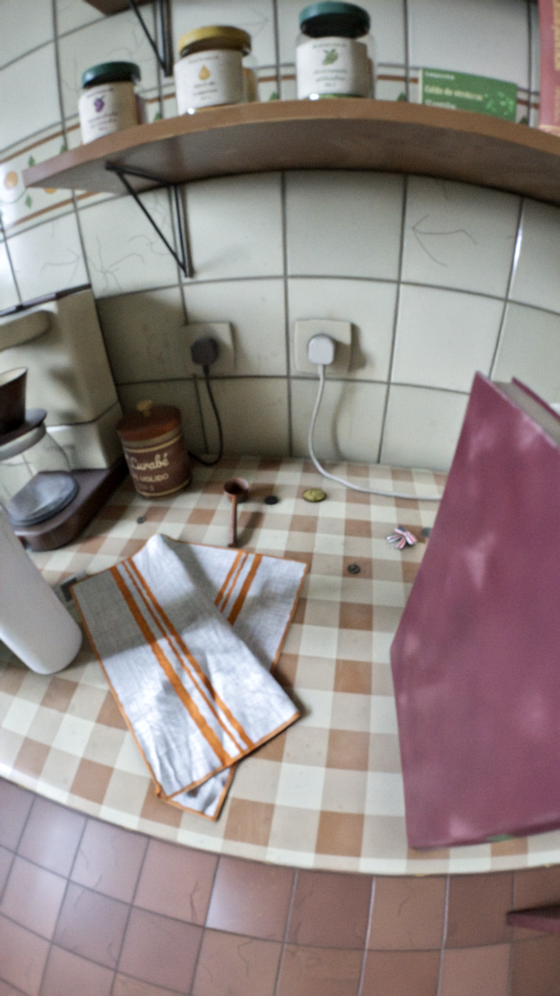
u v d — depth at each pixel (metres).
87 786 0.268
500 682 0.140
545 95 0.098
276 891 0.729
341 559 0.444
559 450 0.101
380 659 0.350
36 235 0.349
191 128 0.157
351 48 0.106
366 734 0.300
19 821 0.807
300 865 0.233
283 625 0.381
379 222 0.325
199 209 0.335
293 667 0.349
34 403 0.455
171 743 0.293
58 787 0.265
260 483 0.559
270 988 0.550
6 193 0.287
